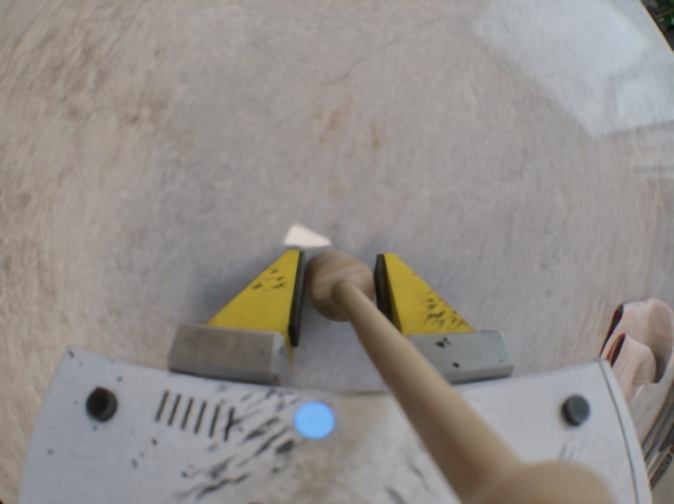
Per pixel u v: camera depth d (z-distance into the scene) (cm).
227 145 10.3
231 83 10.1
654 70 16.4
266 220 10.7
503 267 12.7
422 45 11.3
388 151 11.4
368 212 11.4
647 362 15.0
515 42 12.2
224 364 5.2
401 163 11.5
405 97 11.3
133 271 9.9
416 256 11.8
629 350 14.3
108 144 9.3
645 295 16.2
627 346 14.2
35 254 8.8
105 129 9.3
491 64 12.0
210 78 9.9
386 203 11.5
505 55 12.1
